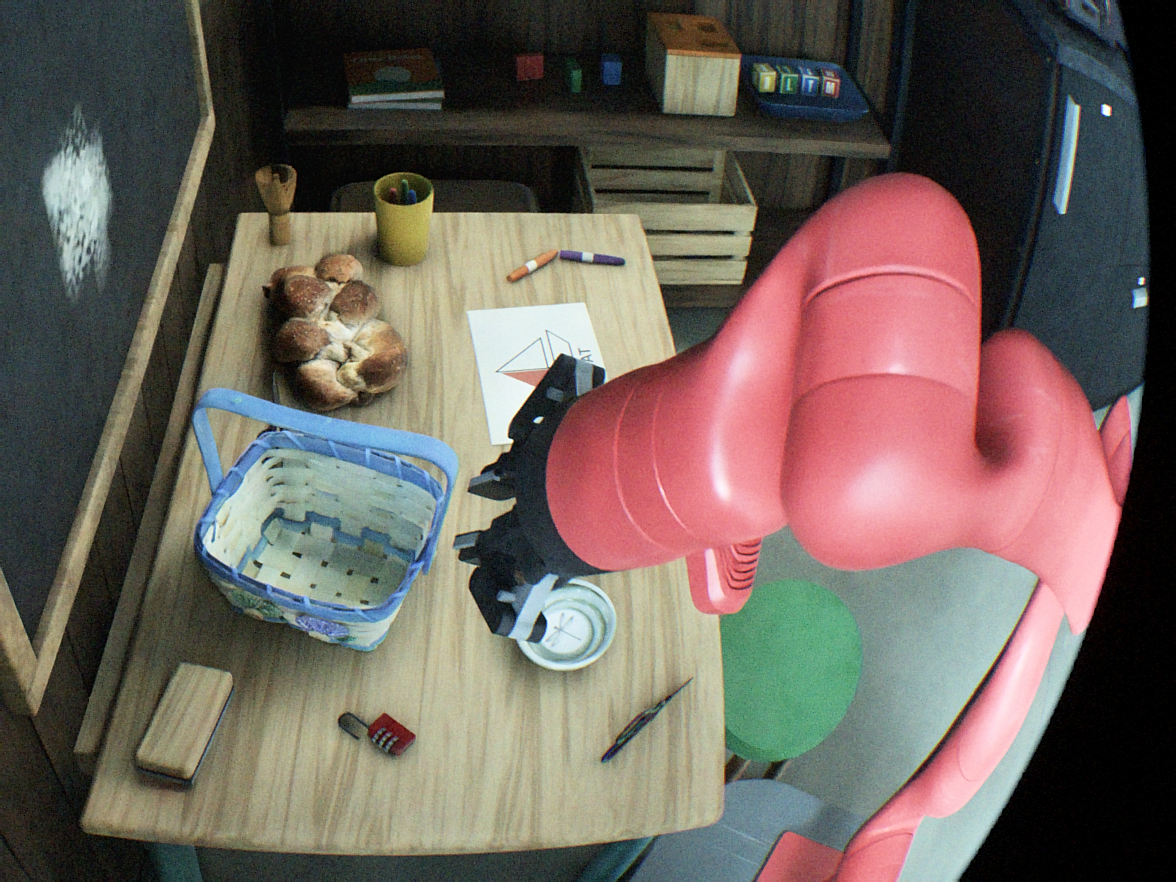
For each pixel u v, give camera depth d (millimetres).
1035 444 154
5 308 668
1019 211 962
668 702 692
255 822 720
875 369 177
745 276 1630
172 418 1146
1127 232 702
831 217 209
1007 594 918
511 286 1166
